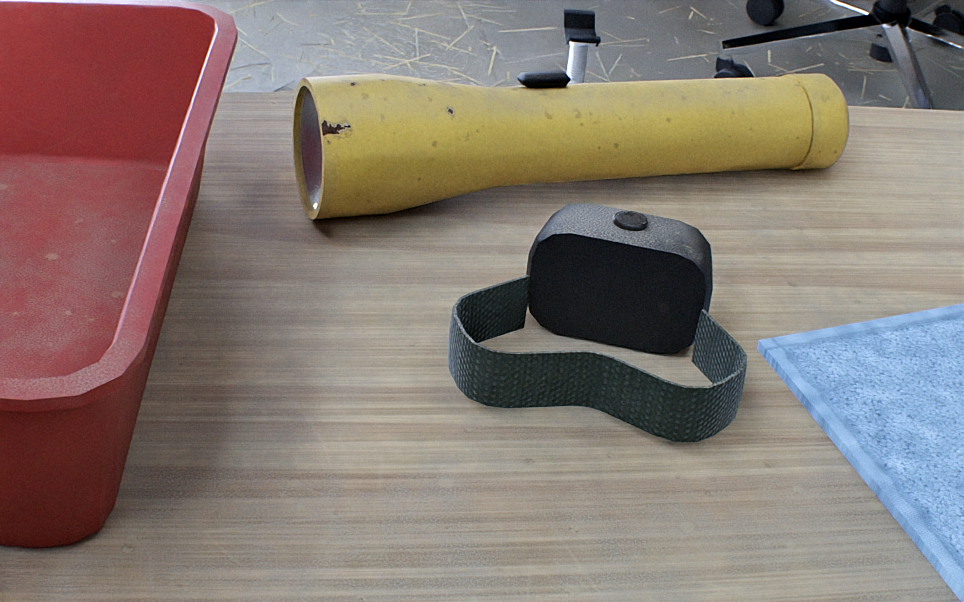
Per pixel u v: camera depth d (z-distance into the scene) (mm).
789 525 465
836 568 450
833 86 637
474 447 486
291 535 446
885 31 2644
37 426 394
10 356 499
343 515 455
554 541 453
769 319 558
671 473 482
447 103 578
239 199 600
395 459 478
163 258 436
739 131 619
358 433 487
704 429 487
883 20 2658
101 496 427
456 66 2682
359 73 2632
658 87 615
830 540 460
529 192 621
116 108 598
